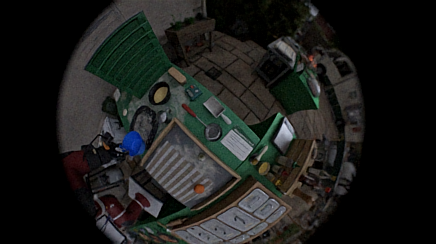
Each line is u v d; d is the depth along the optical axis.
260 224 0.216
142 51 0.257
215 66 1.367
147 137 0.475
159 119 0.402
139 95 0.471
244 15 0.975
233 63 1.385
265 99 1.299
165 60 0.441
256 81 1.341
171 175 0.436
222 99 1.285
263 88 1.326
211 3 0.889
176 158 0.452
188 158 0.454
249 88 1.317
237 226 0.253
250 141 0.477
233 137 0.480
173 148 0.459
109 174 0.662
